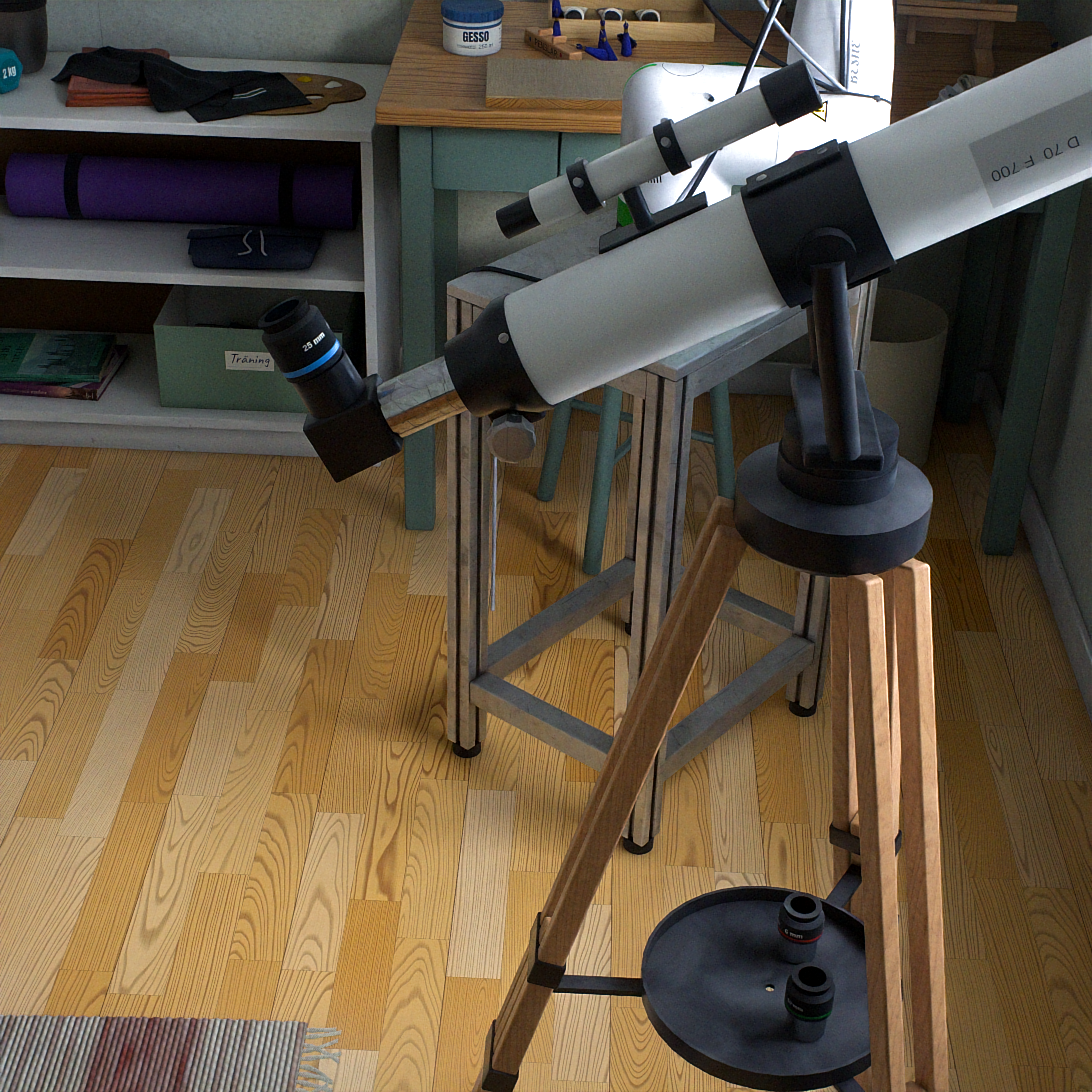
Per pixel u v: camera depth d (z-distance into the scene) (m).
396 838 2.431
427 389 1.195
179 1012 2.161
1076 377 2.893
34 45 3.098
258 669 2.744
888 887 1.258
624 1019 2.170
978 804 2.522
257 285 3.110
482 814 2.477
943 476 3.295
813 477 1.197
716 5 3.168
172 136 3.311
